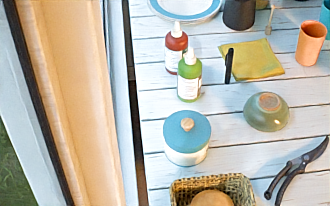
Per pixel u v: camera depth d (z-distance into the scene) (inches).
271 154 46.36
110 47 62.41
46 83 13.06
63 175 16.20
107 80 18.18
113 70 59.83
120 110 55.85
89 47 13.85
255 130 48.19
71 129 16.62
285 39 56.64
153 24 58.14
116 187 19.90
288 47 55.78
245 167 45.45
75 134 16.86
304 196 43.38
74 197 17.82
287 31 57.55
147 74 52.95
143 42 56.14
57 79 14.38
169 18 56.84
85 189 19.29
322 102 50.51
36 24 11.54
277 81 52.37
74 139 17.07
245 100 50.65
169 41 49.49
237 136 47.73
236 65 53.62
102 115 16.24
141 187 77.26
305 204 42.85
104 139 17.26
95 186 19.62
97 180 19.29
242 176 41.69
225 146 47.26
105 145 17.54
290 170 45.19
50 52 13.41
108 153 17.95
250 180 44.56
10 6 10.67
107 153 17.93
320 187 43.96
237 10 55.02
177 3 59.51
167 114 49.46
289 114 48.57
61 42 13.58
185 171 45.19
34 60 12.36
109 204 20.89
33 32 11.65
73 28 13.24
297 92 51.38
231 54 48.66
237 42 56.22
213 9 58.02
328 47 55.88
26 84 12.66
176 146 42.99
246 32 57.33
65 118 15.44
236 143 47.22
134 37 56.69
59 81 14.77
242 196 42.61
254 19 57.18
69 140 15.92
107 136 17.18
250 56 54.53
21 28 11.39
